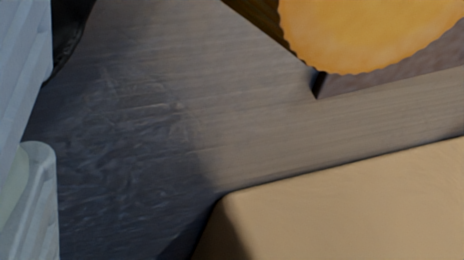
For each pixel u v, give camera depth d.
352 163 0.349
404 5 0.164
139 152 0.278
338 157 0.343
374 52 0.167
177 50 0.247
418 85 0.328
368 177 0.347
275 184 0.331
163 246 0.333
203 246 0.336
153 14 0.231
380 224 0.334
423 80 0.327
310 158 0.333
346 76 0.291
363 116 0.327
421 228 0.340
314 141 0.324
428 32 0.173
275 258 0.311
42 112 0.241
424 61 0.307
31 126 0.244
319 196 0.333
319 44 0.156
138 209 0.304
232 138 0.297
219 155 0.301
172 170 0.295
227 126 0.289
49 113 0.243
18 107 0.071
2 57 0.066
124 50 0.237
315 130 0.318
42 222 0.084
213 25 0.246
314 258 0.316
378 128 0.340
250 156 0.311
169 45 0.244
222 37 0.252
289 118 0.304
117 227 0.307
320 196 0.333
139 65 0.245
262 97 0.286
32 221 0.083
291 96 0.293
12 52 0.067
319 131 0.320
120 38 0.233
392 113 0.336
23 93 0.072
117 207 0.297
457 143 0.374
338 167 0.346
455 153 0.370
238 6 0.159
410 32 0.170
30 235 0.082
